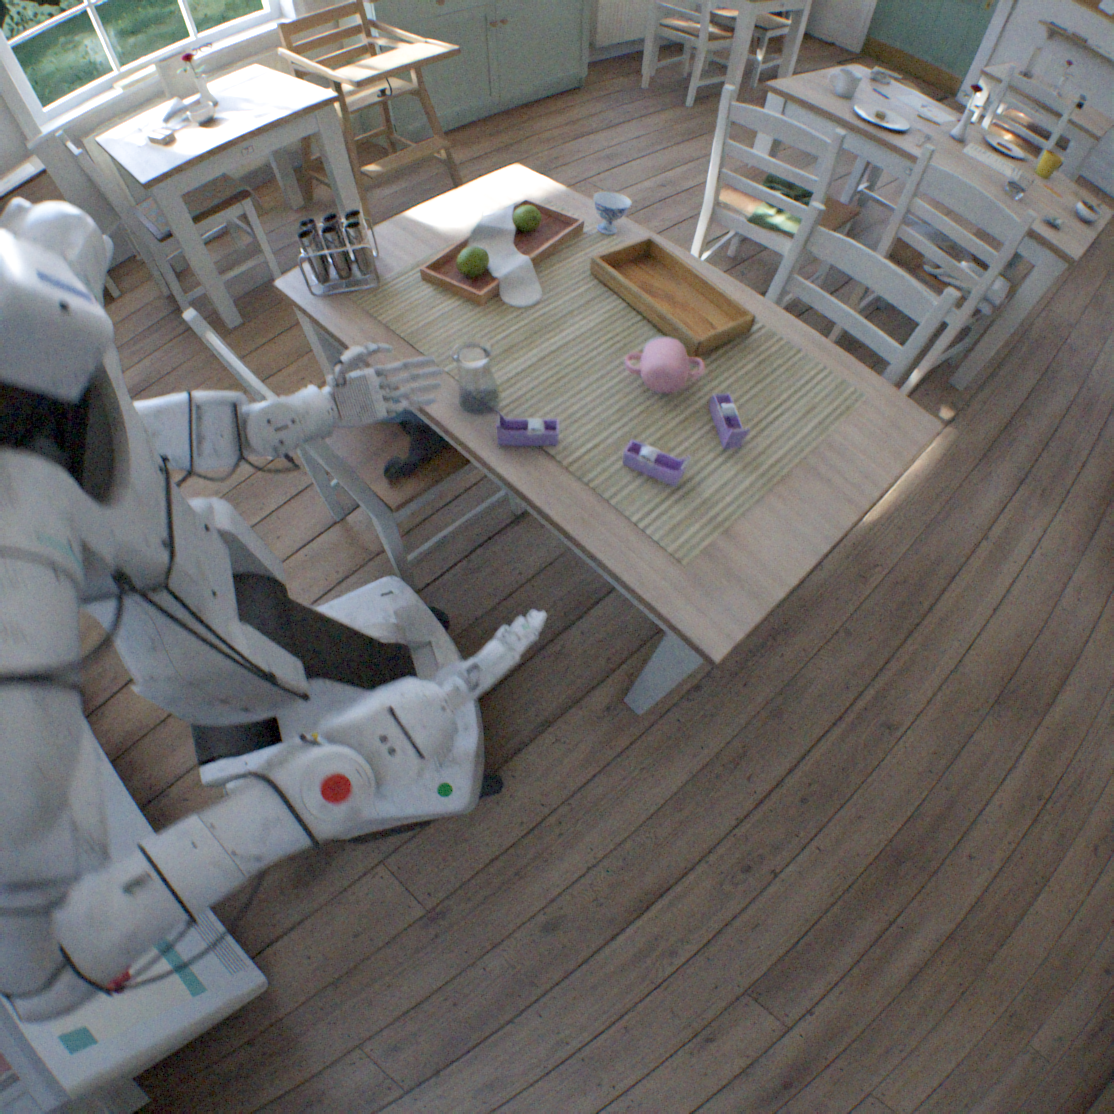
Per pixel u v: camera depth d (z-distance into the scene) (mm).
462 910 1371
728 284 1172
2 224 332
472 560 1740
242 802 477
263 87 1659
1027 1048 1133
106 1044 665
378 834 1332
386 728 572
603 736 1546
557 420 980
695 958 1318
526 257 1148
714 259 2268
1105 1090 1012
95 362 263
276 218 2421
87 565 311
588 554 942
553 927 1355
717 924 1351
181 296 1978
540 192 1303
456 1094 1173
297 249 2314
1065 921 1283
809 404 1044
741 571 917
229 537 601
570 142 2653
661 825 1454
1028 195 1445
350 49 1861
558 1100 1169
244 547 629
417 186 2487
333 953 1318
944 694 1574
